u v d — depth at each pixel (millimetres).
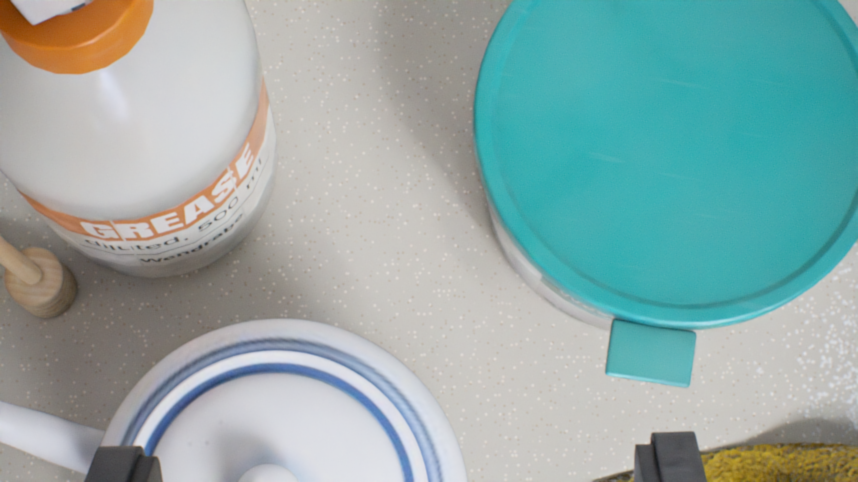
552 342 564
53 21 383
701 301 483
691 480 183
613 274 483
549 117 492
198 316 561
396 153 575
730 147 492
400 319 563
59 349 557
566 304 537
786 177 491
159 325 560
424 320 563
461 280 567
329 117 576
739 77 497
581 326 565
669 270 484
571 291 482
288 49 581
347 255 567
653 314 480
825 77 498
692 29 499
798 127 495
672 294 483
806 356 566
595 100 494
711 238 487
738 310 481
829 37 501
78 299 560
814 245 487
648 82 496
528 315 565
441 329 563
